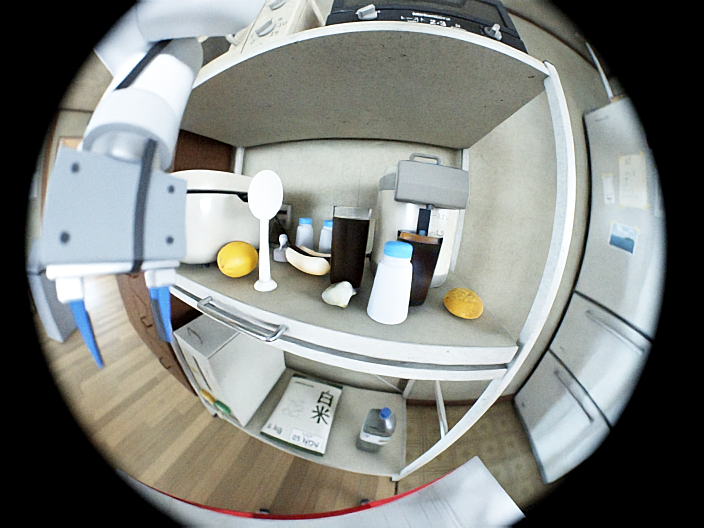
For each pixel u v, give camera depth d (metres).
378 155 0.574
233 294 0.260
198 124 0.366
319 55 0.186
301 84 0.267
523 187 0.461
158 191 0.074
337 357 0.229
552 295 0.139
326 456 0.400
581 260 0.406
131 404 0.291
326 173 0.627
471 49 0.115
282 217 0.674
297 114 0.399
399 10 0.119
